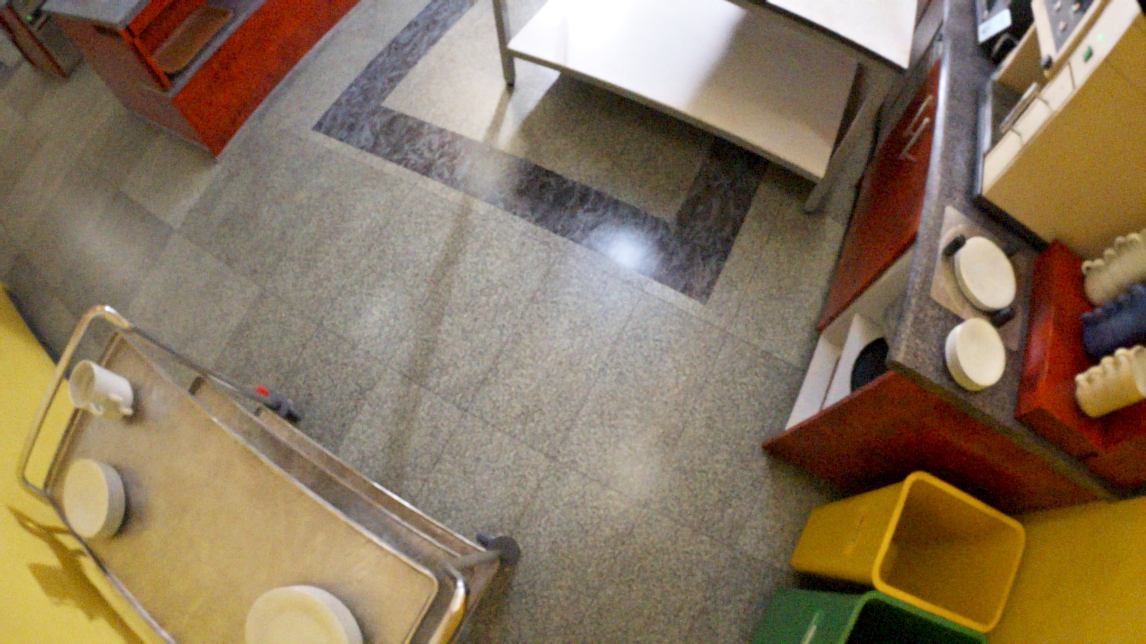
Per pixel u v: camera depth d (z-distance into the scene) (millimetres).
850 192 1974
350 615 733
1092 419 687
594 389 1753
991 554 1070
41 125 2372
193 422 849
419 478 1673
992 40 1027
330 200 2009
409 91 2176
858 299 1409
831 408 1174
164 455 829
